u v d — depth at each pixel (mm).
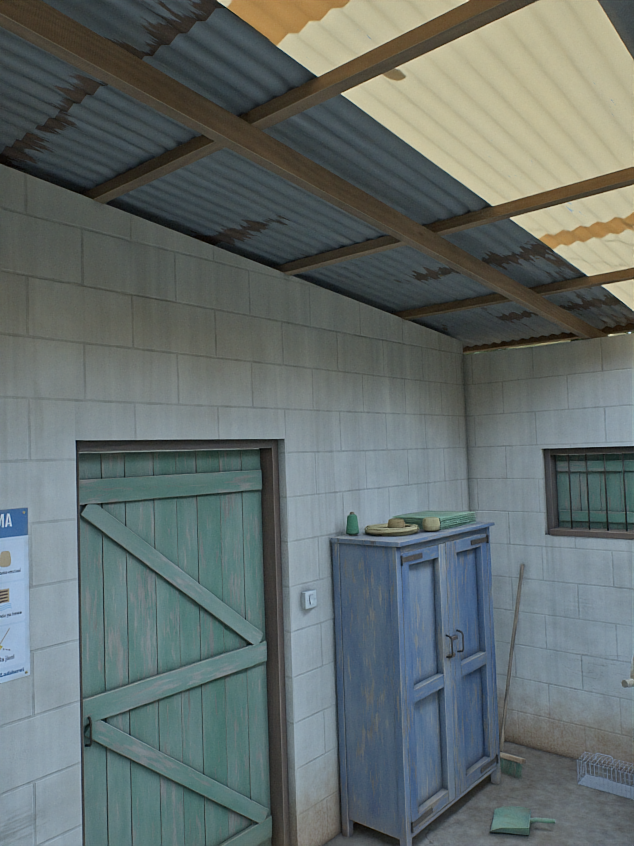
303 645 3593
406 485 4418
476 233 3184
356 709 3668
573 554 4543
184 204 2949
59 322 2644
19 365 2514
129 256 2905
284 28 1835
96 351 2760
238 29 1837
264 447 3526
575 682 4522
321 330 3850
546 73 1997
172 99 1946
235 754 3375
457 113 2208
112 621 2896
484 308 4406
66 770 2565
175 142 2431
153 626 3050
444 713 3798
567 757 4544
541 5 1720
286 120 2253
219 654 3331
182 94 1975
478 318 4650
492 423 4930
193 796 3168
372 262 3613
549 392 4663
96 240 2788
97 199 2781
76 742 2601
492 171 2610
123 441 2890
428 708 3743
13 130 2385
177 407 3053
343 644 3730
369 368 4180
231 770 3350
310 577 3664
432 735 3758
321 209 2943
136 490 2997
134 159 2571
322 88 2000
